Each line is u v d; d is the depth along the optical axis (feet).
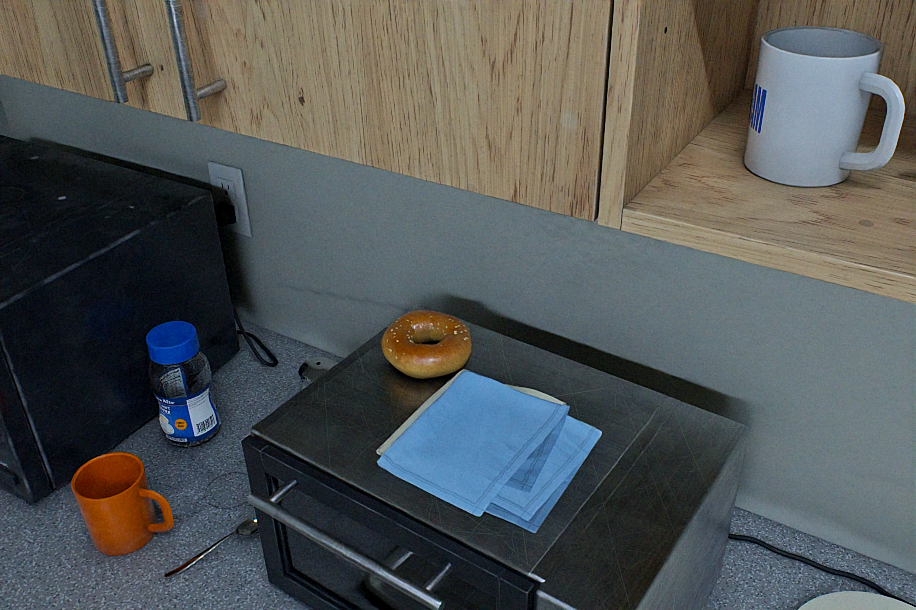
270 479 2.920
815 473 3.356
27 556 3.474
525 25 1.946
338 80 2.309
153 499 3.384
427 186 3.722
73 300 3.547
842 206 2.018
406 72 2.180
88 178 4.215
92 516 3.344
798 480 3.413
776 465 3.435
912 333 2.899
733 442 2.819
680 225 1.972
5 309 3.286
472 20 2.011
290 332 4.717
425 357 3.061
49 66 2.960
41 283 3.400
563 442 2.812
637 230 2.038
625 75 1.875
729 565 3.370
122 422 3.956
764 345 3.215
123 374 3.887
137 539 3.460
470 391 3.002
